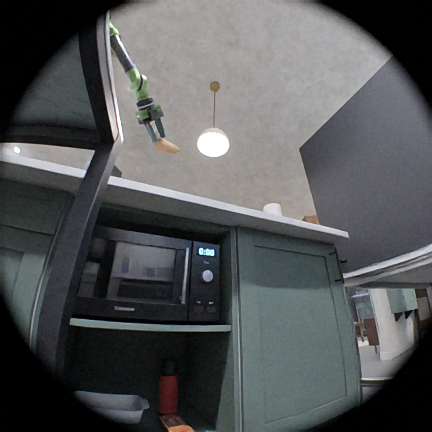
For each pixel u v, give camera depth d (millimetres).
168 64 1750
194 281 696
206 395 704
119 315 559
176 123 2333
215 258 768
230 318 666
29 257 471
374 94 1066
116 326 520
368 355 2429
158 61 1720
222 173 3118
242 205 3945
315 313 780
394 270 860
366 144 1087
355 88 1907
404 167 874
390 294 2302
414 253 779
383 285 1280
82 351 824
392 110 955
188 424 618
